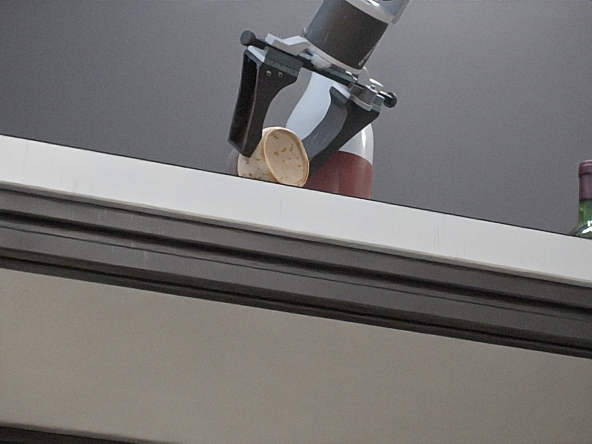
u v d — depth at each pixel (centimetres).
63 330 151.6
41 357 160.1
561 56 232.8
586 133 230.3
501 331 130.9
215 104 212.9
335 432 181.8
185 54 213.7
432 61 225.6
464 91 225.9
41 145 120.9
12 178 119.4
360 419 176.1
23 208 120.1
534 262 131.5
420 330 131.6
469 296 131.0
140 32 212.5
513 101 228.0
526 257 131.4
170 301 142.3
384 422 176.8
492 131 225.4
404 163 219.5
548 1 234.9
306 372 160.5
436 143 222.0
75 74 207.8
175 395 170.7
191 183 123.9
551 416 171.2
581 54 234.1
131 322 148.4
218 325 148.0
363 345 151.5
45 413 180.1
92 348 156.5
